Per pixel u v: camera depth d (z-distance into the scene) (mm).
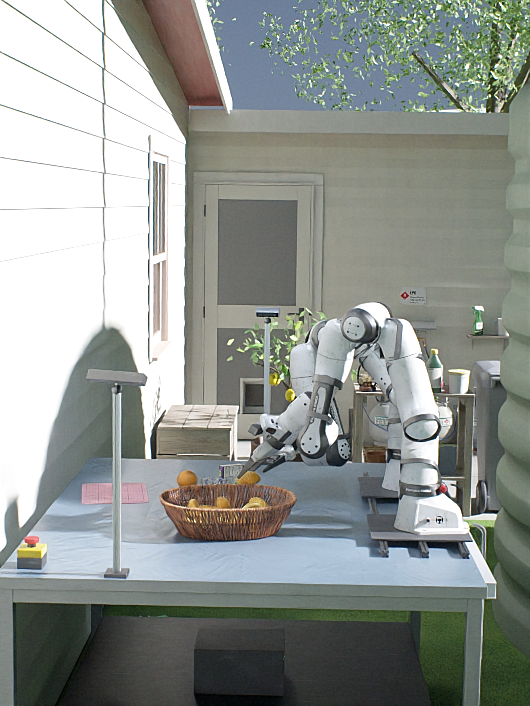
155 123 7520
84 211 5136
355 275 9799
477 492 7673
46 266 4387
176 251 8960
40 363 4313
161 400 8145
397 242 9757
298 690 4247
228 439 7553
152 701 4137
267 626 4884
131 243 6575
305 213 9711
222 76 8555
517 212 5399
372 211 9738
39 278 4268
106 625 4870
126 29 6256
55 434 4602
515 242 5419
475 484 8480
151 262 7309
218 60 8128
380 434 9609
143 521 3957
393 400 4229
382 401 9797
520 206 5296
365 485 4386
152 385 7629
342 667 4464
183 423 7653
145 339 7186
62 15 4599
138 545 3681
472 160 9670
